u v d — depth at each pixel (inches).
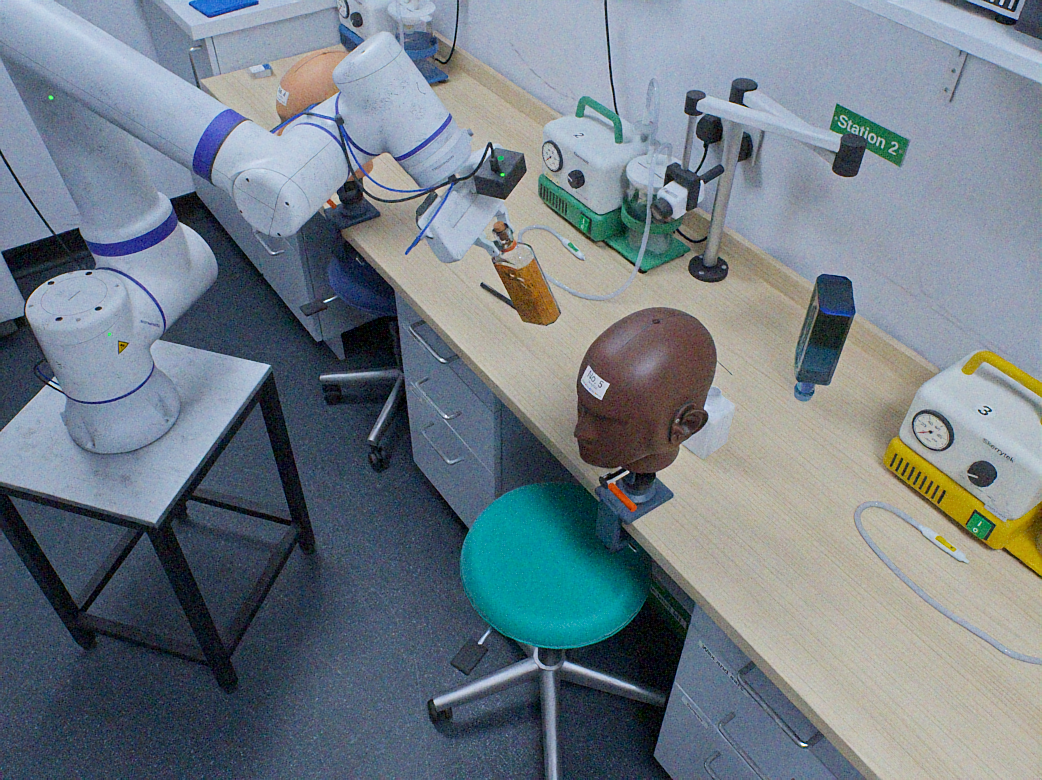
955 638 47.86
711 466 56.16
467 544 63.58
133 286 60.35
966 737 43.97
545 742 69.79
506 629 59.56
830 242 64.38
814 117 61.08
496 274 69.80
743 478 55.51
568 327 65.44
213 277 66.70
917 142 55.40
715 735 58.75
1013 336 55.35
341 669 78.02
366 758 72.53
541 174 75.08
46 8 44.35
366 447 96.46
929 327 60.27
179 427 64.99
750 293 68.73
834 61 57.96
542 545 63.01
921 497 54.72
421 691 76.72
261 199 44.76
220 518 89.34
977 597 49.71
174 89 44.69
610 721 75.16
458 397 72.43
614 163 67.90
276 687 76.72
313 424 98.71
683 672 58.88
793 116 56.94
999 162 51.58
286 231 45.68
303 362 105.80
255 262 111.35
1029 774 42.73
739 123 61.23
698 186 60.18
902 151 56.41
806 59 59.69
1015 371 48.80
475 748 73.29
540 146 83.97
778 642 47.48
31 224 113.85
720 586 49.88
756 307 67.53
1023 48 37.04
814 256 66.18
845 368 62.88
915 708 44.99
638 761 72.80
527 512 65.10
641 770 72.28
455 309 66.65
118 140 56.79
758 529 52.74
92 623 74.86
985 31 38.19
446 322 65.57
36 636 79.69
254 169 44.16
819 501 54.34
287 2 93.15
